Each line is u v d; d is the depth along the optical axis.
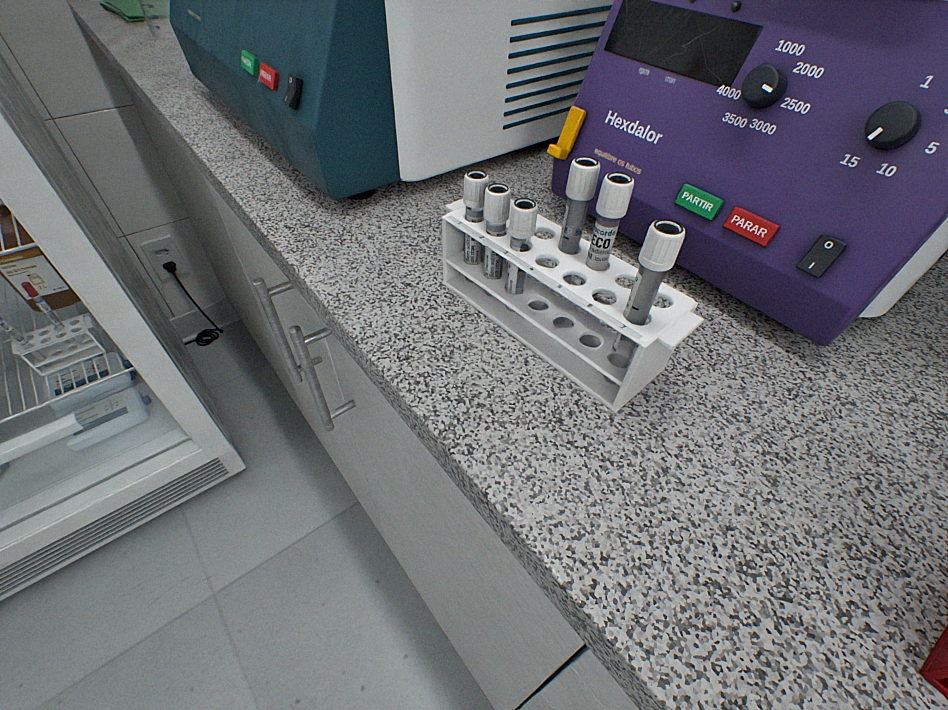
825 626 0.196
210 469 1.107
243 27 0.405
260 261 0.646
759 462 0.249
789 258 0.280
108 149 1.114
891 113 0.225
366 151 0.382
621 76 0.333
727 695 0.178
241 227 0.645
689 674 0.182
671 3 0.300
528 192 0.446
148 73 0.642
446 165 0.430
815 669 0.185
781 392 0.283
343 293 0.334
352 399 0.561
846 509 0.232
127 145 1.132
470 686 0.914
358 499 1.056
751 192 0.288
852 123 0.248
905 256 0.243
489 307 0.322
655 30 0.310
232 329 1.572
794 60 0.260
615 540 0.218
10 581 0.943
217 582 1.028
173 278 1.395
